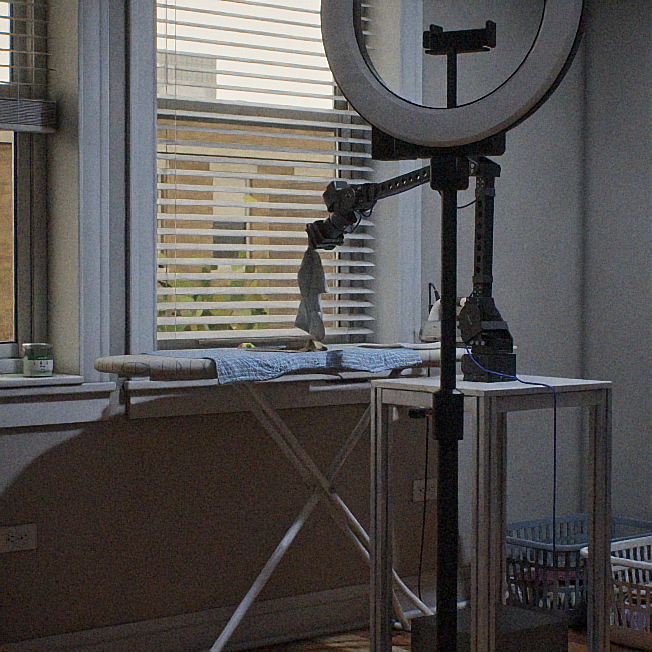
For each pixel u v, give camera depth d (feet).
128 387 13.821
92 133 13.560
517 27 16.960
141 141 13.880
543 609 15.658
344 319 15.905
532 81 5.706
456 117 5.872
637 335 17.162
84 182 13.538
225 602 14.678
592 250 17.644
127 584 13.978
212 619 14.540
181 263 14.619
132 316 13.859
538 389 11.740
